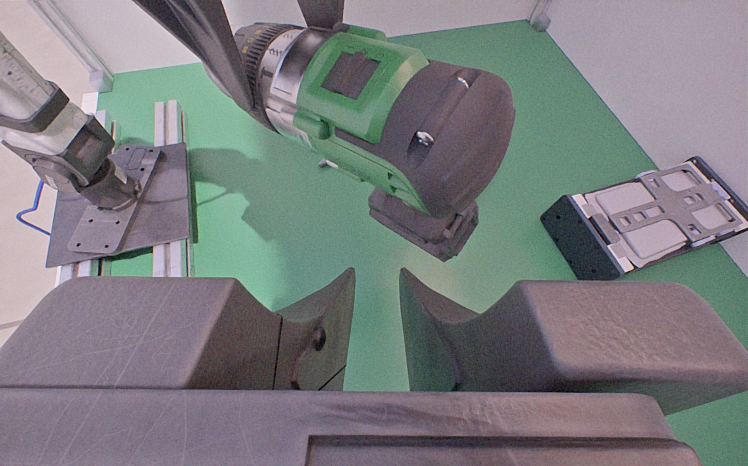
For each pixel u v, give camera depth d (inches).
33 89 11.64
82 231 17.49
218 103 25.19
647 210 19.05
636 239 18.13
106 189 16.78
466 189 4.37
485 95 3.91
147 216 18.53
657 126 23.86
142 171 19.40
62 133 13.14
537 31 31.45
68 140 13.48
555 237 20.95
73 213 18.37
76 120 13.63
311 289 18.99
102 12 22.37
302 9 6.72
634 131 25.60
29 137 12.45
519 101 27.03
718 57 19.59
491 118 3.95
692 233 18.23
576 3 27.84
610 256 17.40
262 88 5.76
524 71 28.79
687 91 21.54
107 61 25.18
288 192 21.89
